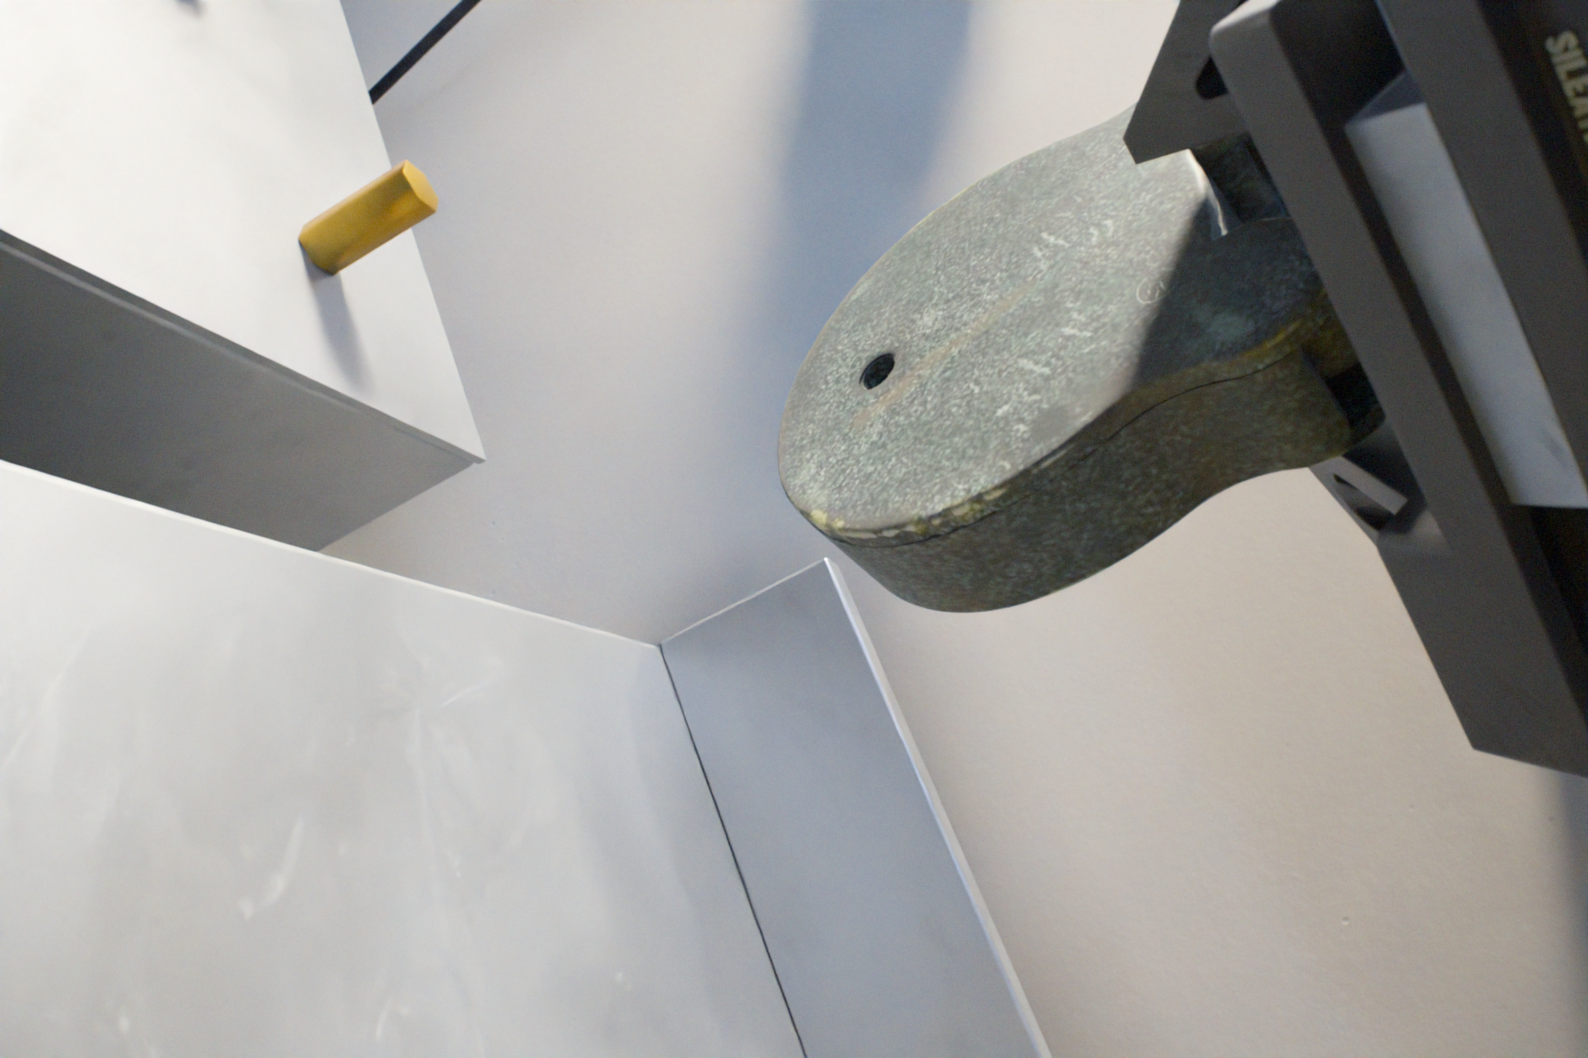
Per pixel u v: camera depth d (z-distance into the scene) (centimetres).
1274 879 41.0
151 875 20.2
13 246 29.9
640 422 54.4
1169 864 42.2
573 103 60.6
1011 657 46.0
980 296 17.5
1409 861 39.7
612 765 38.5
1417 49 8.4
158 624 23.2
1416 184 9.5
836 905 42.2
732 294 54.5
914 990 40.6
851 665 44.3
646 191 57.7
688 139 57.6
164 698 22.5
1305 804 41.3
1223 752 42.6
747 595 50.4
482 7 64.6
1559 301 8.8
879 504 16.1
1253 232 14.1
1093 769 43.9
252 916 21.8
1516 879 38.5
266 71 48.0
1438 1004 38.3
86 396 36.2
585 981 31.0
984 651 46.4
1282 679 42.5
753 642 45.9
